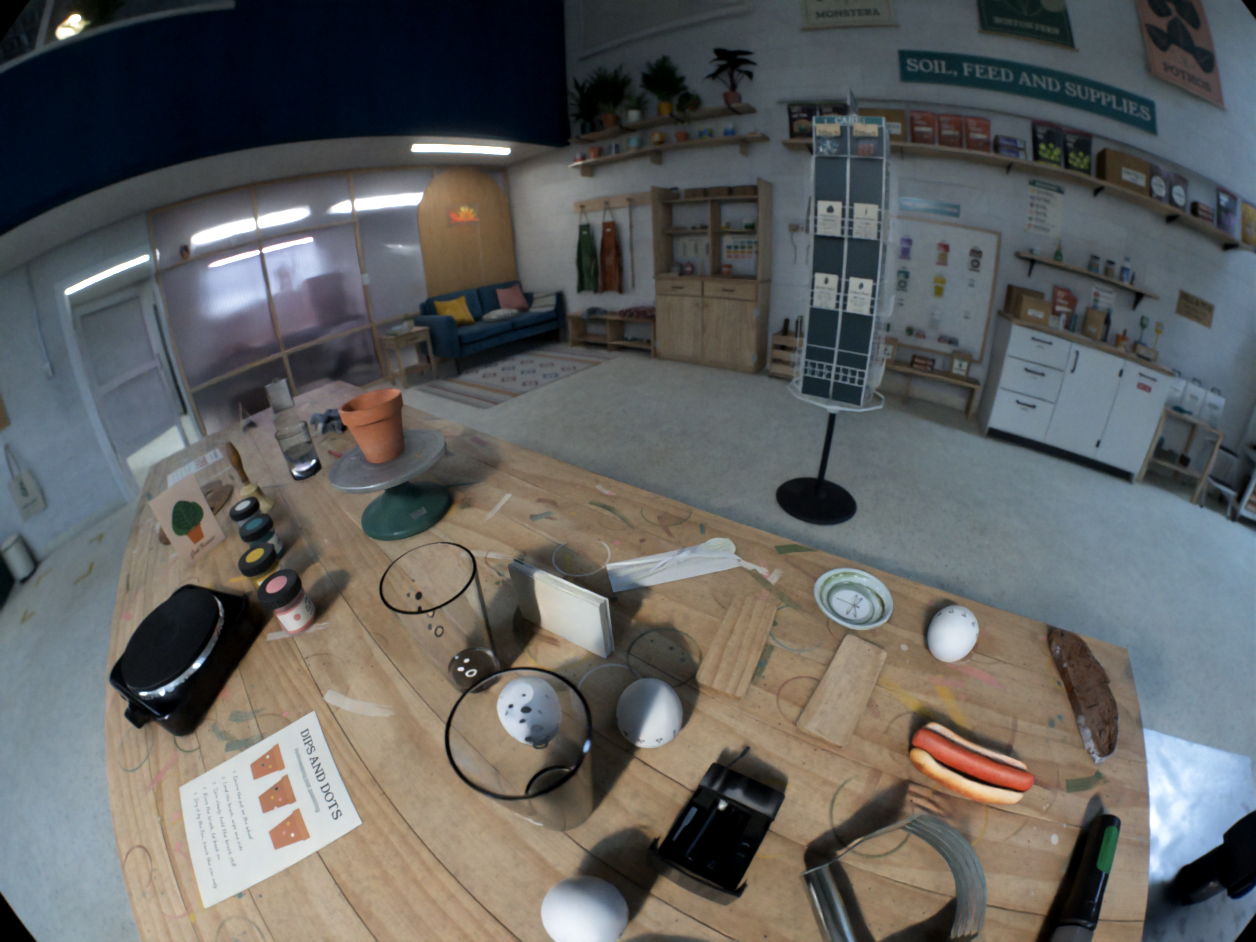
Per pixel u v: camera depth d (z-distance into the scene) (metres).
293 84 1.645
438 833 0.239
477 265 4.755
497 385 3.746
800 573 0.499
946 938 0.126
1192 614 0.788
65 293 1.187
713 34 2.564
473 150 3.453
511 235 5.005
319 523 0.624
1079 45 0.909
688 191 3.365
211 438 1.079
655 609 0.465
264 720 0.297
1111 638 0.913
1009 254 2.180
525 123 3.402
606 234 4.222
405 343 3.784
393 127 2.447
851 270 1.304
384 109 2.302
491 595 0.489
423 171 4.037
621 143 3.641
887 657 0.373
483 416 3.088
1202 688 0.510
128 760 0.181
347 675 0.369
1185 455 1.471
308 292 3.509
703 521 0.606
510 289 4.881
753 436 2.578
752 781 0.263
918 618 0.410
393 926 0.161
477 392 3.605
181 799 0.181
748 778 0.265
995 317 2.458
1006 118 1.676
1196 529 1.199
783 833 0.239
